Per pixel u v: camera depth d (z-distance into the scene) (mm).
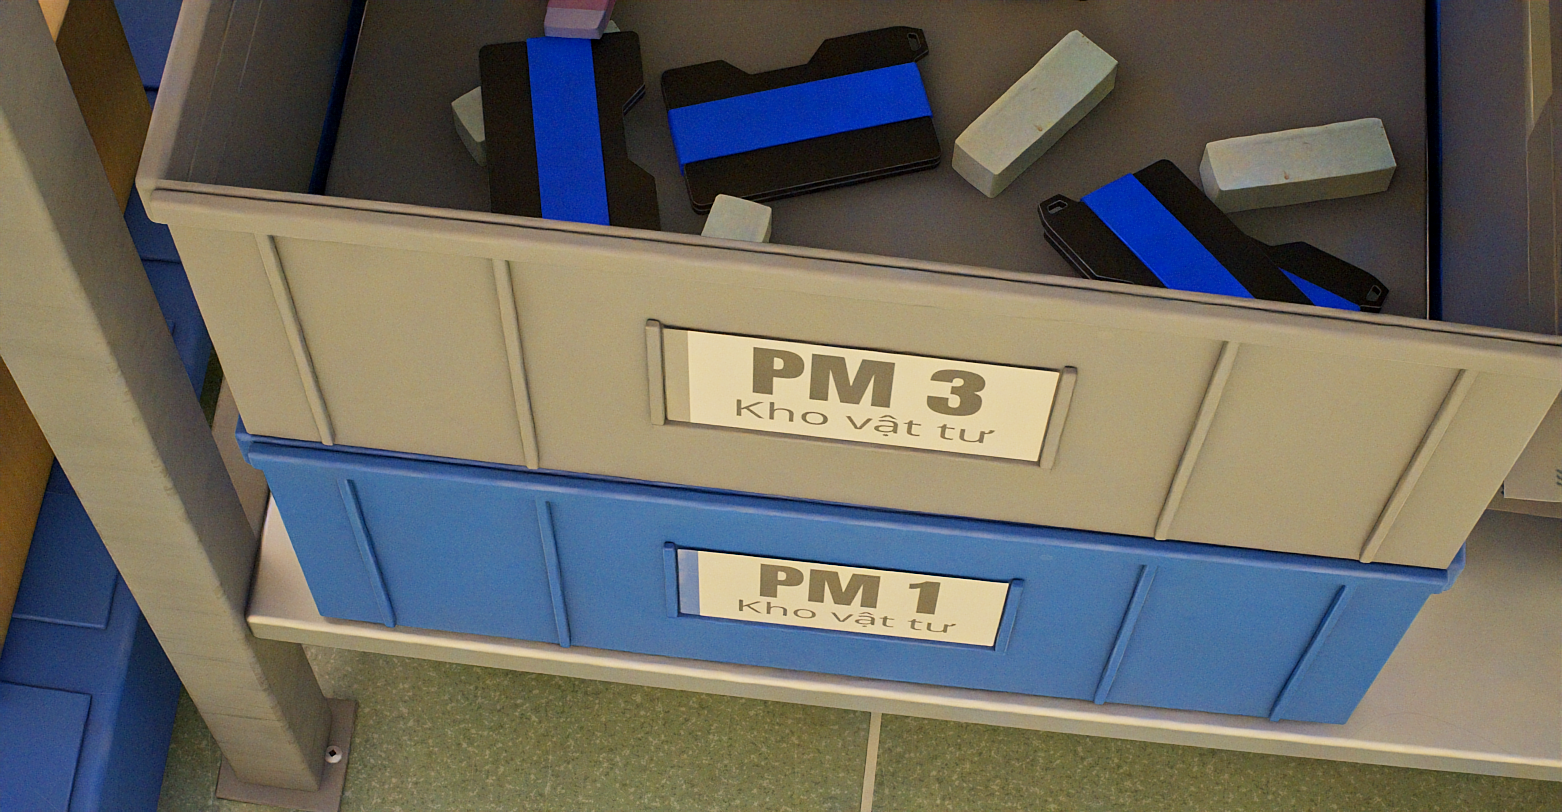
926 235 910
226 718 1131
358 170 916
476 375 811
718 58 939
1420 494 812
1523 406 750
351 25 950
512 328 770
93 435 863
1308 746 1021
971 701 1020
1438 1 961
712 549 916
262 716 1122
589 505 877
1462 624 1038
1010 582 915
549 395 818
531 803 1227
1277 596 902
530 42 910
